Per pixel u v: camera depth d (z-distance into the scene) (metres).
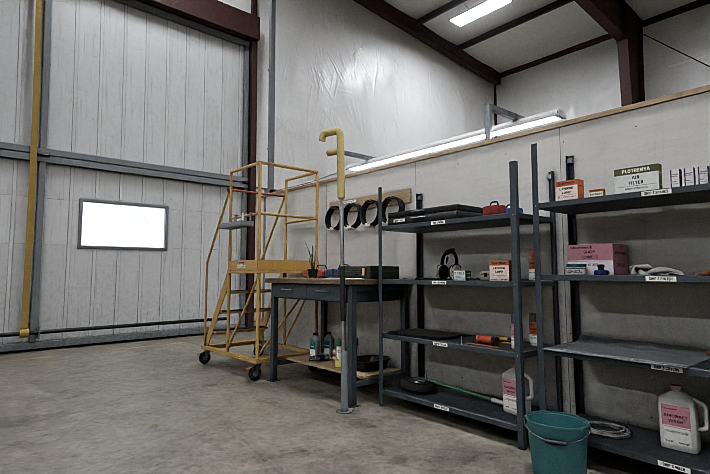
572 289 2.943
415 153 4.617
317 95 9.410
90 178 6.683
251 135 8.193
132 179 7.036
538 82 12.573
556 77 12.214
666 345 2.546
